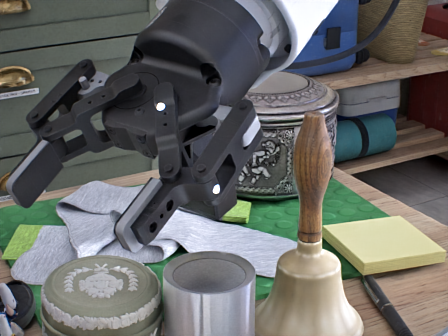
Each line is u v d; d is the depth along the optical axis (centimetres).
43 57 192.8
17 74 188.9
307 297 61.9
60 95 56.9
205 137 58.2
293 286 62.1
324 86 87.9
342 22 233.9
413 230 77.1
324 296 62.1
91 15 196.4
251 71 56.1
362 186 90.0
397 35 245.1
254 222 81.1
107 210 82.2
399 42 246.0
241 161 51.6
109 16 198.1
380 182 289.2
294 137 82.1
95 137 55.9
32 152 54.2
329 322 62.4
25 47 190.0
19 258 73.2
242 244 76.5
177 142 51.0
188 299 56.9
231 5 55.3
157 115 52.4
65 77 58.0
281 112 81.2
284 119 80.9
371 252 72.8
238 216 80.1
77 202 82.5
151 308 58.2
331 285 62.3
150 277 60.2
